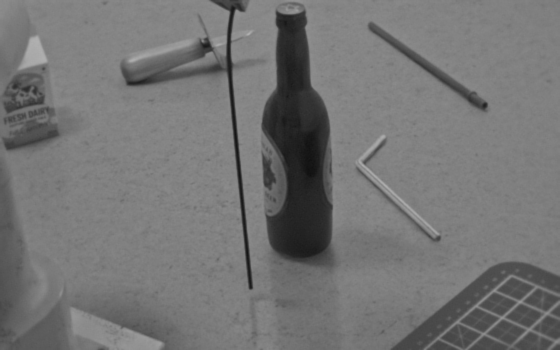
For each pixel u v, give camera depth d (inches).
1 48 35.34
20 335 36.25
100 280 44.08
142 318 42.16
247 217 46.70
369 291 42.54
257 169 49.40
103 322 41.37
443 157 49.20
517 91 53.14
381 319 41.27
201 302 42.67
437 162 48.93
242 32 56.11
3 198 35.61
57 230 46.84
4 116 51.33
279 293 42.79
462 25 58.64
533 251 43.73
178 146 51.26
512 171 48.04
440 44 57.17
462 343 39.83
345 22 59.68
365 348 40.12
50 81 51.44
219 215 46.93
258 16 60.86
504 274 42.63
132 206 47.83
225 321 41.74
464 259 43.64
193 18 61.19
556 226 44.87
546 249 43.77
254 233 45.82
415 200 46.87
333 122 52.00
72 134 52.67
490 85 53.72
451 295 42.04
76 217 47.47
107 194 48.65
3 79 35.35
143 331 41.59
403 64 55.79
